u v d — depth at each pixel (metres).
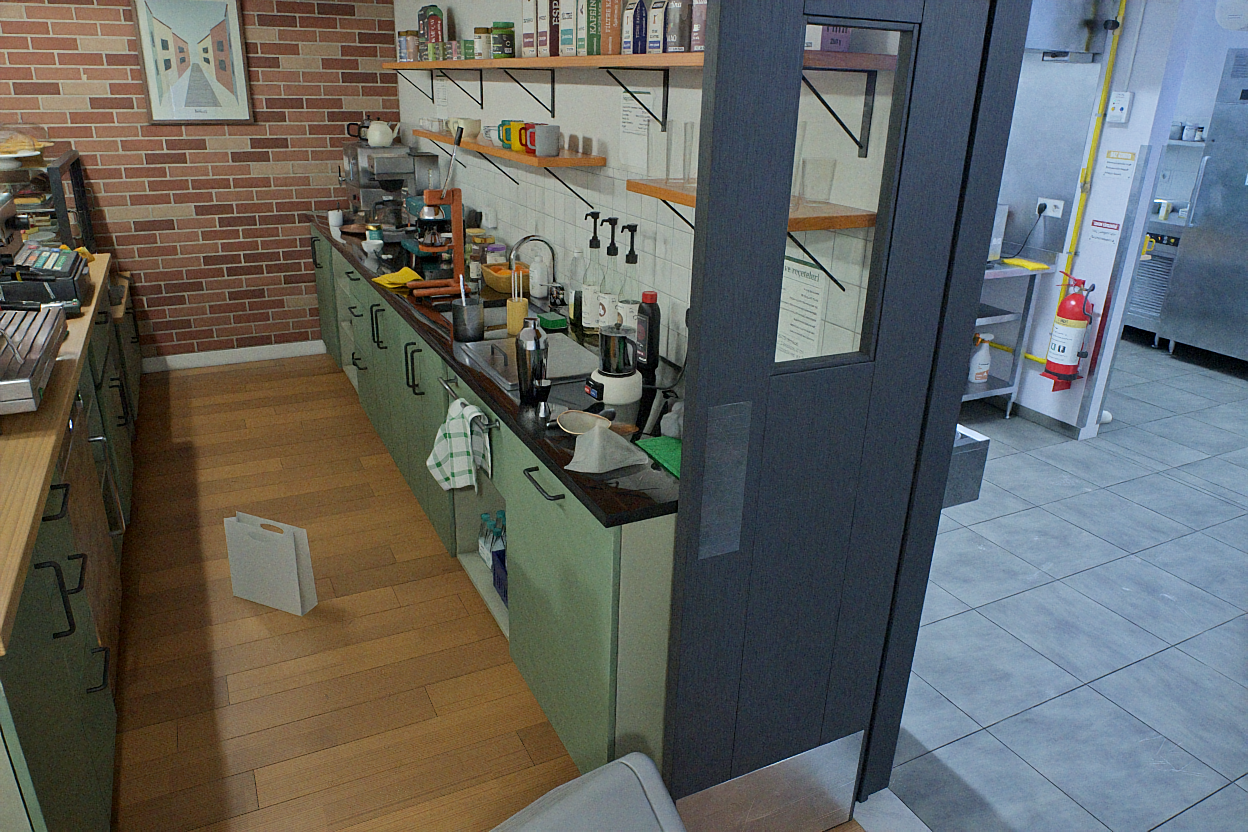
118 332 3.956
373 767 2.226
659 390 2.355
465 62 3.213
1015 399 4.685
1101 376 4.359
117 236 4.773
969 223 1.628
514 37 3.074
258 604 2.896
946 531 3.505
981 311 4.544
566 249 3.196
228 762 2.225
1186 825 2.100
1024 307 4.507
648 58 2.004
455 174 4.337
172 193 4.826
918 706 2.502
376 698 2.476
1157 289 6.026
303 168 5.090
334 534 3.354
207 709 2.409
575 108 2.972
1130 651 2.769
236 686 2.504
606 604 1.786
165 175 4.778
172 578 3.028
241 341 5.267
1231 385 5.396
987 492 3.855
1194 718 2.470
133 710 2.393
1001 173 1.636
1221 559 3.338
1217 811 2.143
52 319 2.301
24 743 1.339
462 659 2.655
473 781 2.192
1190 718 2.470
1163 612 2.984
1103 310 4.227
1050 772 2.264
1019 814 2.129
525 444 2.048
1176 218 6.094
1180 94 6.314
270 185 5.041
